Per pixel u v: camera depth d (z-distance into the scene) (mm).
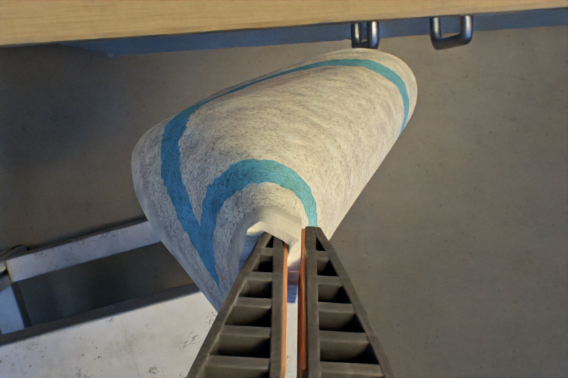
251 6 551
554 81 1423
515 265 1460
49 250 1294
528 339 1477
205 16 551
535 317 1472
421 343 1472
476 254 1456
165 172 366
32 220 1427
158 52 1280
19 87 1399
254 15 551
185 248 353
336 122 384
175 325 705
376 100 452
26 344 703
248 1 550
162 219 369
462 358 1478
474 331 1472
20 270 1296
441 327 1470
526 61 1417
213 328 216
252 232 254
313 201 287
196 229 329
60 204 1425
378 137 428
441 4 554
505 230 1452
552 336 1477
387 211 1442
